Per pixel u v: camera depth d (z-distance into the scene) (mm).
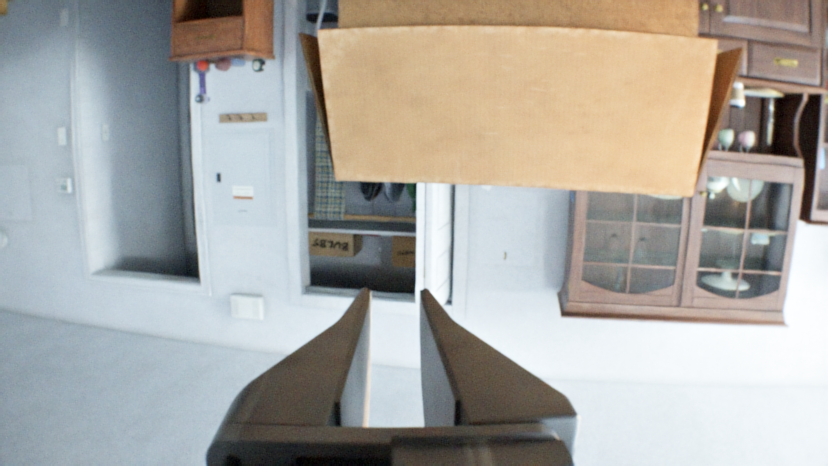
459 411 103
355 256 3853
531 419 95
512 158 893
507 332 3006
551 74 808
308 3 3517
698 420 2495
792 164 2222
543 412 97
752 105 2465
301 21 2876
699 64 750
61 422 2347
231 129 3040
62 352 3118
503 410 98
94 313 3541
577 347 2951
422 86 855
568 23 850
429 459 86
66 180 3317
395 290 3854
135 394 2697
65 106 3229
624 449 2303
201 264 3254
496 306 2985
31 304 3666
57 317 3631
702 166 866
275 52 2896
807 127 2281
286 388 105
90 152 3357
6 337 3260
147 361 3094
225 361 3161
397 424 2555
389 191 3168
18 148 3384
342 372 113
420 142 909
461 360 119
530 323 2970
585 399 2769
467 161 912
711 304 2420
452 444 90
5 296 3717
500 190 2844
